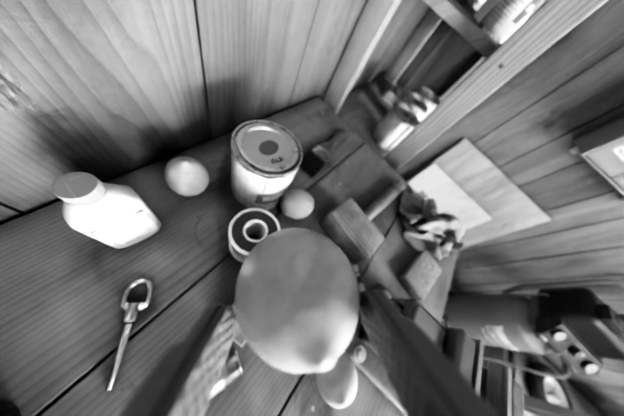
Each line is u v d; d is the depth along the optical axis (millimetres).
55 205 259
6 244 228
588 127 749
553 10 312
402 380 56
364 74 785
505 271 1298
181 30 229
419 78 975
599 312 841
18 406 187
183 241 299
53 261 237
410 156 590
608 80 666
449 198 1182
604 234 899
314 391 283
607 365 1253
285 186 324
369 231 380
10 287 216
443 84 933
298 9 327
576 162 820
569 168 843
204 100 323
